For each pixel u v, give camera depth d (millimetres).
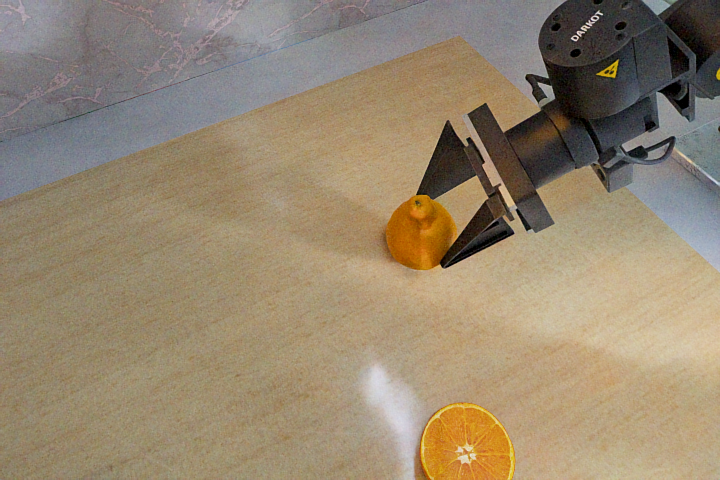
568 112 349
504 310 457
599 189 536
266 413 408
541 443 392
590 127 362
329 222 516
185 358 435
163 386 422
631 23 287
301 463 386
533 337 442
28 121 590
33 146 586
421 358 432
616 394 413
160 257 495
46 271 488
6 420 408
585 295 464
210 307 463
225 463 387
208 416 407
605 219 513
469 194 535
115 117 612
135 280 481
